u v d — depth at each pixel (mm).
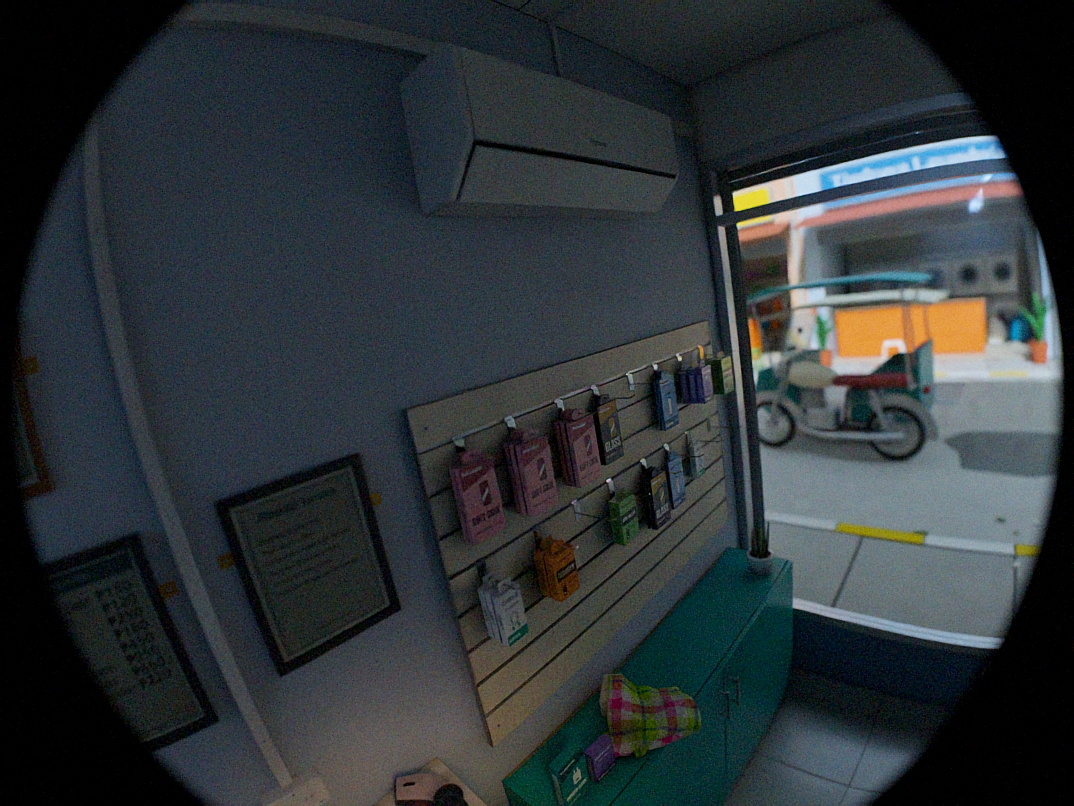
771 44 1508
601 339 1416
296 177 796
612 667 1470
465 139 828
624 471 1479
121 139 595
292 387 802
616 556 1443
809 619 2002
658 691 1331
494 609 1020
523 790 1091
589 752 1076
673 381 1606
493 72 860
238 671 711
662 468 1632
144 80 605
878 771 1433
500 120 874
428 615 994
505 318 1146
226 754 693
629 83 1532
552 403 1251
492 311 1117
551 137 974
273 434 779
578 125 1036
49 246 535
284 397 792
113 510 608
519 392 1154
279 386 786
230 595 723
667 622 1648
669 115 1720
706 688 1319
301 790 748
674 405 1611
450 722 1029
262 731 729
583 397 1328
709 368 1660
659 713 1229
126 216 614
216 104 693
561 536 1265
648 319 1599
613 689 1307
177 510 672
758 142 1688
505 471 1123
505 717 1123
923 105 1266
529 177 985
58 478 554
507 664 1129
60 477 556
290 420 799
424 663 985
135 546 615
